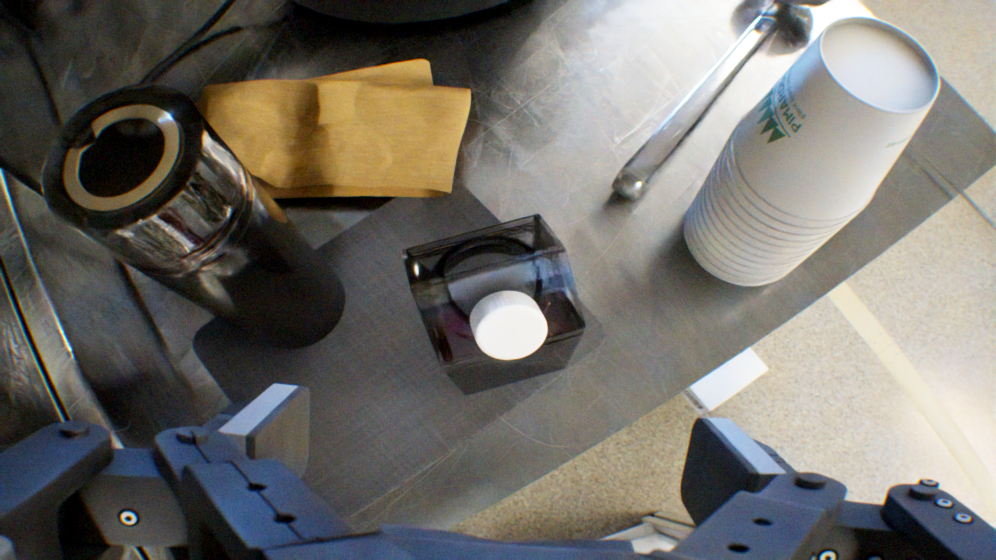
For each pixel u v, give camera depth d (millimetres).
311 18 590
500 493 458
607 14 580
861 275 1427
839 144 304
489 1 552
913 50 290
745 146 368
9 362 310
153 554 307
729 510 83
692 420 1344
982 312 1388
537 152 537
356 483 458
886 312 1398
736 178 388
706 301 496
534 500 1304
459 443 466
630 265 506
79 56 593
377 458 463
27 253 363
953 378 1344
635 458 1324
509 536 1283
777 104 327
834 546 98
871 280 1423
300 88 549
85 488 93
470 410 473
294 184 519
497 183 530
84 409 332
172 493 98
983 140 535
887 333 1383
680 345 486
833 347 1379
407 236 514
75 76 584
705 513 131
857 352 1373
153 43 591
